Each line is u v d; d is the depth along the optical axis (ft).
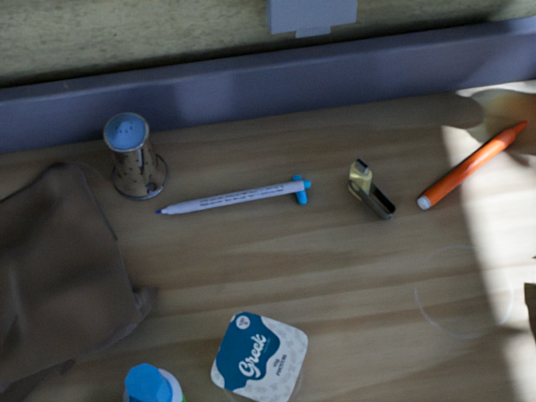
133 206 2.526
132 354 2.329
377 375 2.292
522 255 2.435
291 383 2.116
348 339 2.337
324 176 2.558
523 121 2.629
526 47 2.522
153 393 1.925
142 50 2.423
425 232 2.472
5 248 2.451
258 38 2.452
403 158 2.580
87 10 2.266
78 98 2.410
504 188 2.529
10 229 2.494
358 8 2.410
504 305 2.371
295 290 2.402
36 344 2.196
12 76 2.434
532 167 2.558
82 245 2.379
